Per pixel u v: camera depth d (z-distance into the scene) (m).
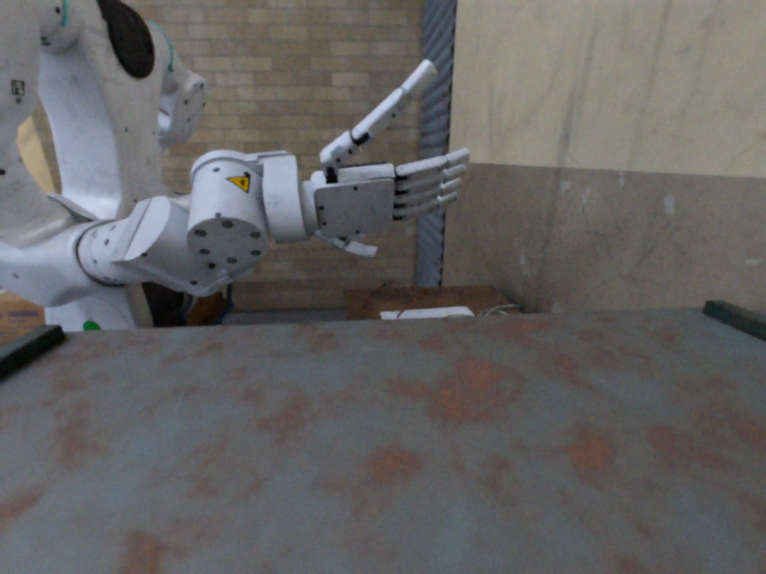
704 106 0.465
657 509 0.178
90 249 0.400
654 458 0.208
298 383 0.281
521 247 0.999
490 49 1.175
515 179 1.022
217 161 0.357
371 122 0.305
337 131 2.438
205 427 0.236
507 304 0.998
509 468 0.203
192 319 1.684
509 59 1.036
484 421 0.239
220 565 0.156
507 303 1.005
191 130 0.813
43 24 0.409
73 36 0.451
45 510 0.181
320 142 2.455
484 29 1.222
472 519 0.175
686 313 0.396
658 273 0.545
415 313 0.944
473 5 1.323
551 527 0.170
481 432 0.229
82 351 0.331
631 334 0.351
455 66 1.578
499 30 1.099
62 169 0.547
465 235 1.513
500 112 1.111
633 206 0.590
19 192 0.448
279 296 2.832
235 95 2.322
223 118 2.364
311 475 0.200
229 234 0.340
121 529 0.172
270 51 2.249
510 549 0.161
